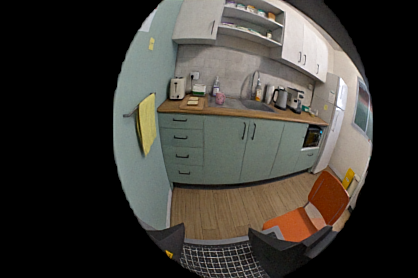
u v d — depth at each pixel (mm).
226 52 1349
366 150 990
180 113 905
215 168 1201
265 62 1539
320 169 1908
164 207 770
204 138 1051
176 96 1035
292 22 1095
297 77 1770
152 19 296
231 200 1299
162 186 847
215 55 1323
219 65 1386
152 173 658
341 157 1816
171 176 1076
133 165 372
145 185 491
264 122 1181
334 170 1965
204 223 943
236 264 227
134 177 357
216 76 1425
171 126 912
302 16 1362
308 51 1308
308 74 1660
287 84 1760
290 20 1079
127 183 250
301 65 1356
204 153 1103
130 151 356
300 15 1352
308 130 1489
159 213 606
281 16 1107
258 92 1603
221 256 250
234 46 1354
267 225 638
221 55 1346
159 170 832
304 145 1567
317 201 655
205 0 757
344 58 1526
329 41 1617
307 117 1517
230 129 1098
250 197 1387
